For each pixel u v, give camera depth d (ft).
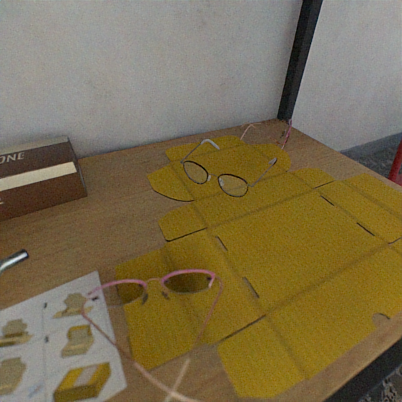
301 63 1.771
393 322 0.764
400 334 0.736
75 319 0.762
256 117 2.169
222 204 1.198
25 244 0.999
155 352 0.685
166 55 1.510
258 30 1.679
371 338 0.727
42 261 0.934
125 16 1.295
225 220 1.111
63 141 1.256
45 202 1.151
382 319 0.772
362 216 1.137
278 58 1.892
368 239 1.025
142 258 0.941
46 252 0.968
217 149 1.642
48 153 1.155
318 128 2.684
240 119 2.100
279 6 1.641
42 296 0.820
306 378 0.643
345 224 1.095
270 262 0.932
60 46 1.249
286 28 1.765
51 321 0.756
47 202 1.156
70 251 0.974
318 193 1.274
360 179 1.379
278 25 1.723
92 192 1.278
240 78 1.850
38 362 0.668
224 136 1.801
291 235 1.041
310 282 0.865
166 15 1.378
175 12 1.389
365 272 0.898
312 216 1.135
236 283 0.861
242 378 0.639
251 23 1.626
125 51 1.396
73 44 1.268
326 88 2.347
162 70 1.555
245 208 1.176
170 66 1.562
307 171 1.439
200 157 1.555
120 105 1.571
